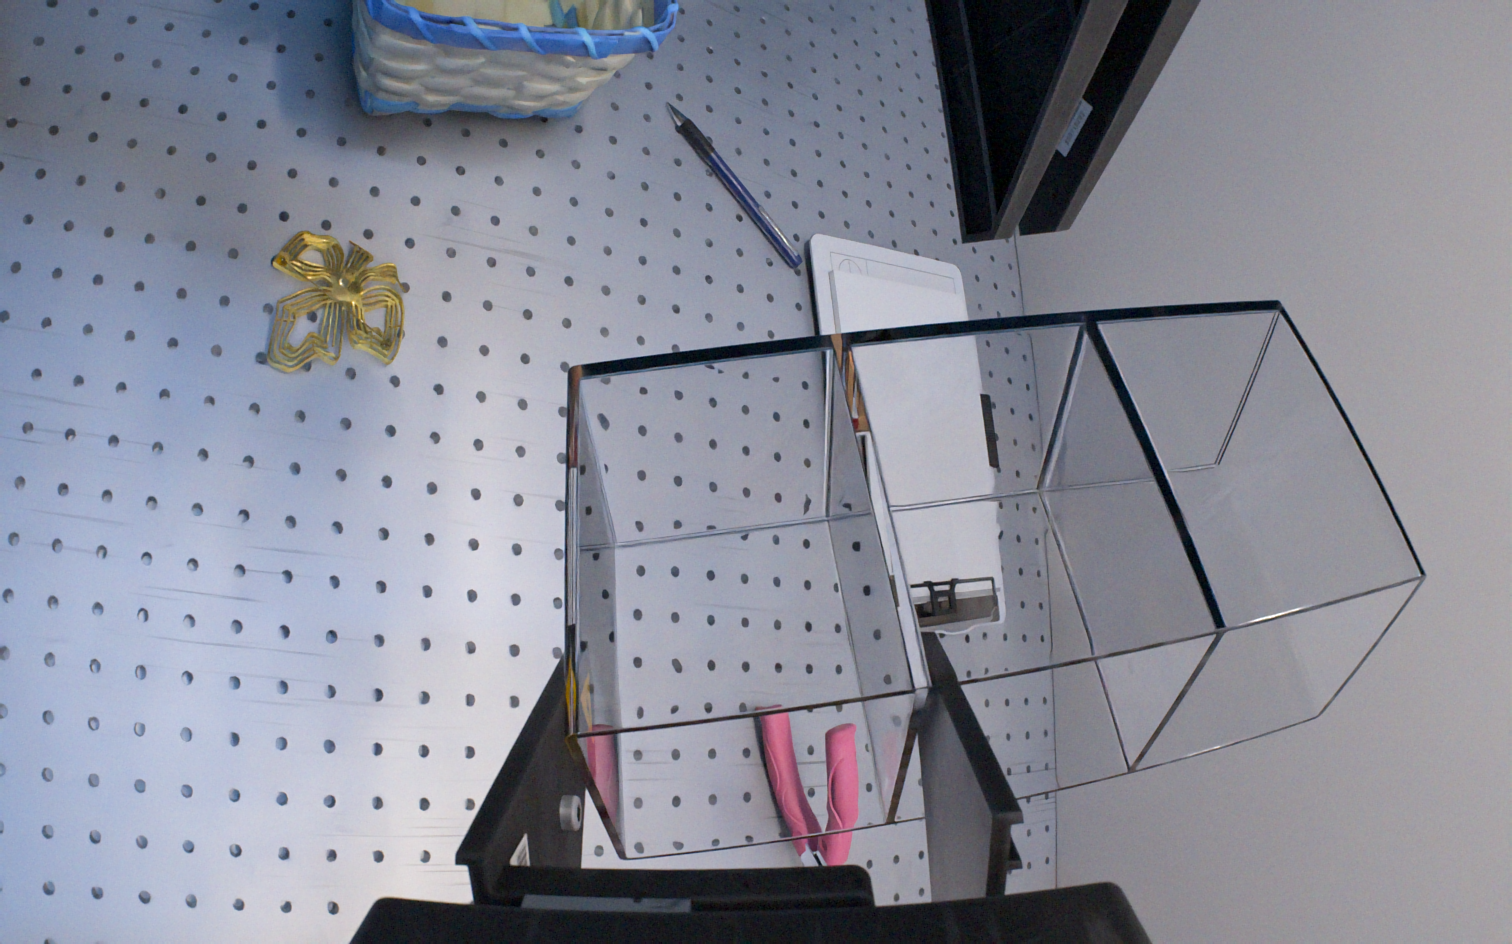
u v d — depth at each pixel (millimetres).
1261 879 553
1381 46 511
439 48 416
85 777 339
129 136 397
